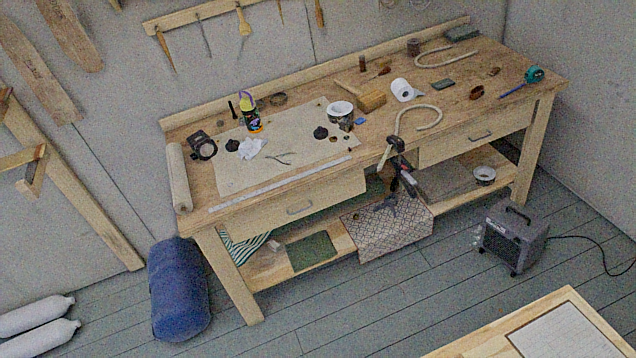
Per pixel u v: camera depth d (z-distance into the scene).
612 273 1.976
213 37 1.837
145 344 2.127
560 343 1.042
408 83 1.843
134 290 2.399
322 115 1.885
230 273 1.785
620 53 1.780
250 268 2.097
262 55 1.975
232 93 2.042
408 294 2.087
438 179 2.250
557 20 2.034
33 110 1.745
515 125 1.841
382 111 1.830
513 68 1.908
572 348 1.028
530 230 1.881
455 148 1.787
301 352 1.959
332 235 2.165
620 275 1.961
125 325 2.232
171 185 1.602
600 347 1.018
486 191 2.206
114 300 2.369
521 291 1.993
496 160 2.364
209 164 1.759
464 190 2.220
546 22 2.104
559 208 2.314
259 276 2.051
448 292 2.057
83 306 2.374
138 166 2.102
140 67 1.801
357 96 1.841
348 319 2.043
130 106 1.893
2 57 1.580
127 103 1.879
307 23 1.957
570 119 2.193
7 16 1.504
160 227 2.403
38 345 2.109
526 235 1.865
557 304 1.122
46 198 2.022
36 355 2.140
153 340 2.137
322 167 1.619
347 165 1.604
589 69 1.964
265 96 2.096
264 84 2.053
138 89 1.858
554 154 2.406
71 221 2.157
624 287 1.915
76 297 2.432
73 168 1.978
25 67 1.577
